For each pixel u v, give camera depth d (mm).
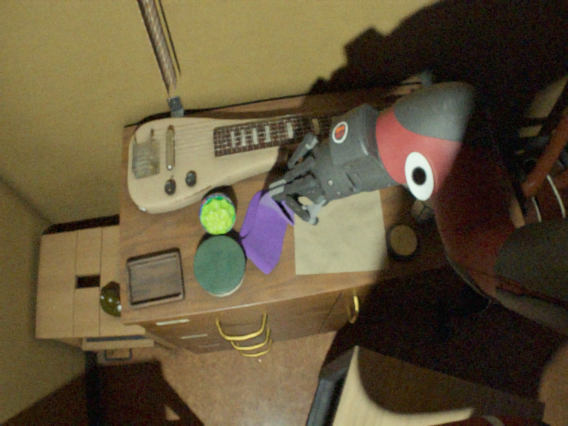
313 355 1424
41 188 1036
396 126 415
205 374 1398
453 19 753
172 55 737
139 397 1360
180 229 775
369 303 967
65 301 1036
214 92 856
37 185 1018
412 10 725
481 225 371
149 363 1410
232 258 714
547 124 1203
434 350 1417
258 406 1356
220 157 780
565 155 909
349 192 503
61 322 1013
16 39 594
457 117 361
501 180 811
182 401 1359
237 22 698
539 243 267
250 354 1204
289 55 797
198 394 1370
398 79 913
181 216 785
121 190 808
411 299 1058
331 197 524
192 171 777
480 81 954
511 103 1062
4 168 911
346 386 685
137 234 771
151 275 734
